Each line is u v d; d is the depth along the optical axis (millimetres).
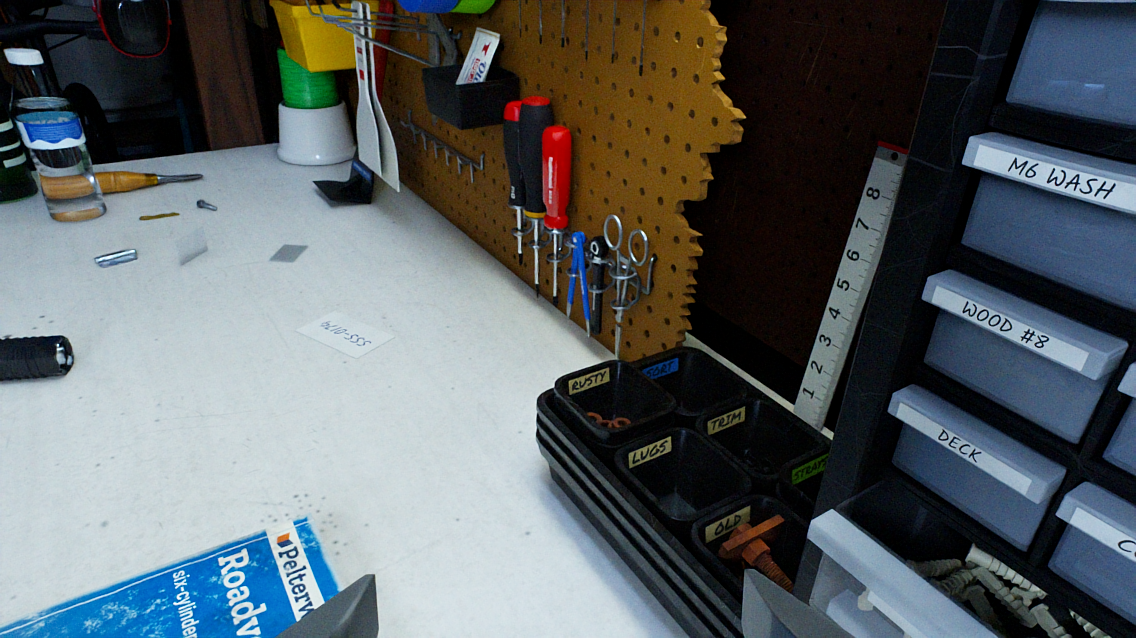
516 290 841
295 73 1143
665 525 438
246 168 1173
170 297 796
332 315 774
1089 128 198
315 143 1183
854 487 282
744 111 665
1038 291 220
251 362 692
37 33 1539
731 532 443
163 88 3209
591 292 736
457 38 847
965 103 211
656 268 634
